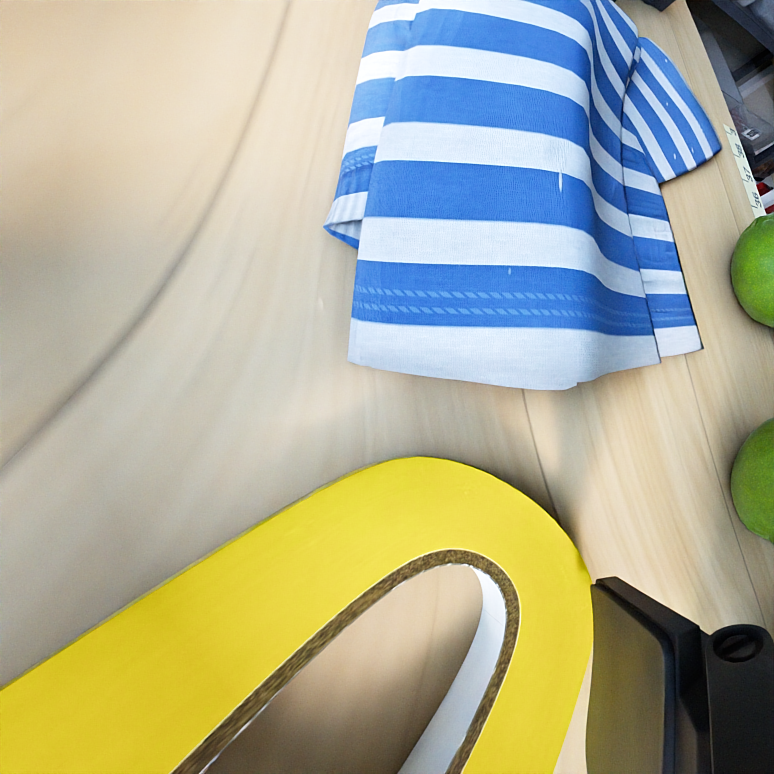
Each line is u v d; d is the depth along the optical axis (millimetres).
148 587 61
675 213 248
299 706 65
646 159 231
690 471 172
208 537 63
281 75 95
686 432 181
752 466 163
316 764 65
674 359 197
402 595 73
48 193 69
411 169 92
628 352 155
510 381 101
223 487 65
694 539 153
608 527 127
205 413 66
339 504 62
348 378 82
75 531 60
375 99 101
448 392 107
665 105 272
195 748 52
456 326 94
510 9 117
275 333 75
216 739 53
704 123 303
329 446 74
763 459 163
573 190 121
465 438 104
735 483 168
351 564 61
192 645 53
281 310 77
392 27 107
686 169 266
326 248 88
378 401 86
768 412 238
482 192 104
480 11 109
